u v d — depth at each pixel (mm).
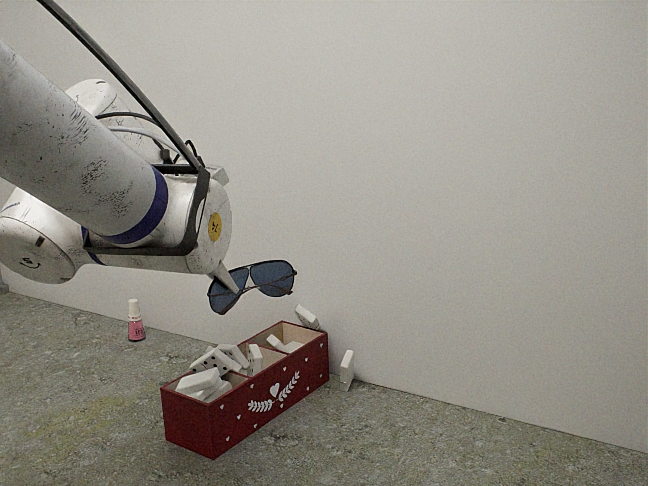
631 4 936
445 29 1064
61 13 620
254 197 1316
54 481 1075
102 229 749
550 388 1132
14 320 1601
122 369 1380
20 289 1731
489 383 1182
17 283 1730
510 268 1112
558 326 1099
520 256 1099
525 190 1069
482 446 1115
